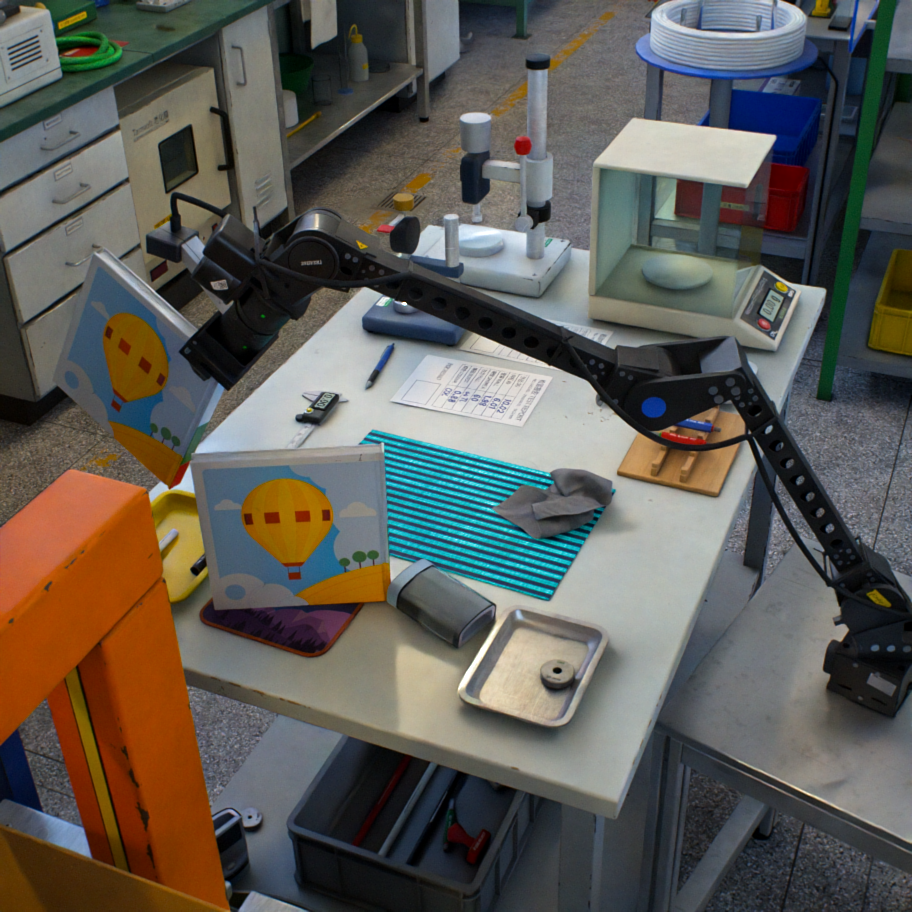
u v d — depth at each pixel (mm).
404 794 2021
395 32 5026
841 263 3129
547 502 1664
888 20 2794
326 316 3787
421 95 5061
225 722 2443
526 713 1382
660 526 1653
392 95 4797
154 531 909
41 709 2482
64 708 939
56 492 888
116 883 834
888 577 1510
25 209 3040
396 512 1686
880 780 1495
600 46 5904
